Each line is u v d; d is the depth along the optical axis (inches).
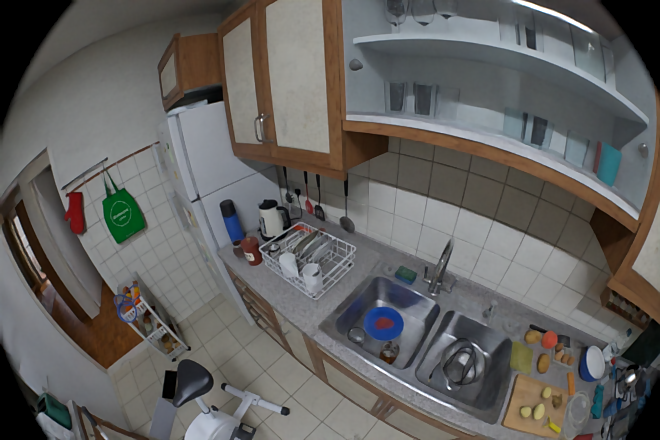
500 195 26.16
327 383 49.84
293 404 49.42
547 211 21.57
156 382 47.23
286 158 33.35
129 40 22.05
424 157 31.73
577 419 9.17
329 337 31.95
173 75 28.78
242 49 26.77
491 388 23.49
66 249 48.96
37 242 28.88
